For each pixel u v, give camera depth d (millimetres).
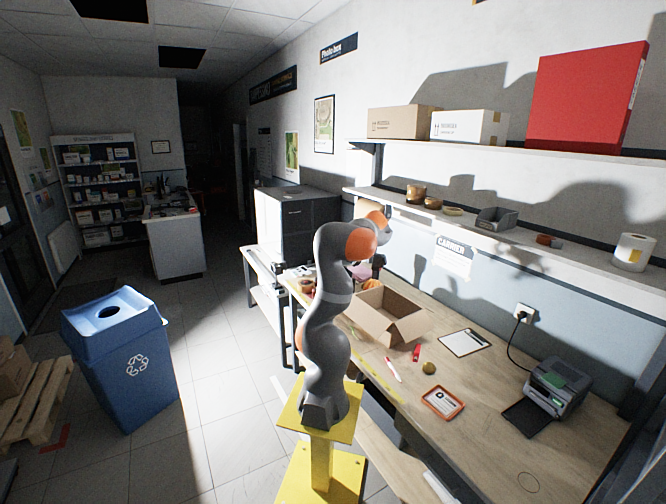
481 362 1272
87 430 1724
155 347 1777
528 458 841
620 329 971
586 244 994
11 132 2852
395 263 2118
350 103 2257
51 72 3690
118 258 4444
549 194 1135
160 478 1491
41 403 1752
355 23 2016
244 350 2583
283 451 1697
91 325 1546
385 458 1425
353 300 1525
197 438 1746
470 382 1162
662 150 766
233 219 6647
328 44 2371
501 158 1295
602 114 769
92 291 3428
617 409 987
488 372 1211
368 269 2154
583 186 1019
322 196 2524
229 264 4335
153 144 4810
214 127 7894
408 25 1606
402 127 1459
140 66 3748
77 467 1498
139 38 2673
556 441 888
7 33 2254
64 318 1553
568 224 1088
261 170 4532
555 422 956
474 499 805
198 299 3378
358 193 1878
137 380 1705
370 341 1433
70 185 4142
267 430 1833
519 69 1140
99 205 4671
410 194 1565
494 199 1364
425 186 1581
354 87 2174
